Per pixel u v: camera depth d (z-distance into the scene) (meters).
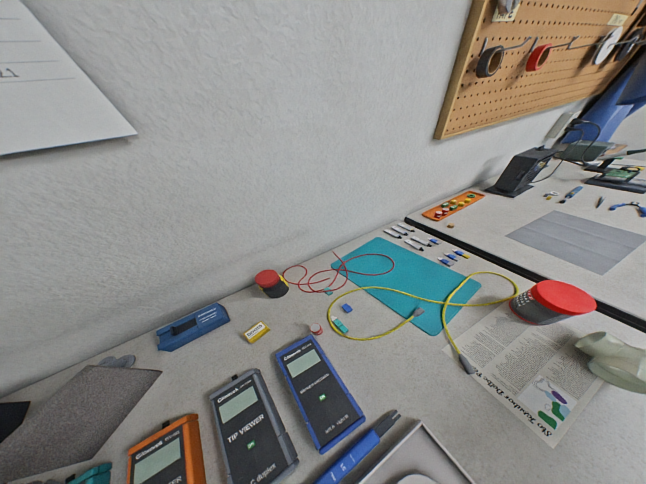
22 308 0.285
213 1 0.195
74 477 0.264
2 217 0.217
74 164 0.219
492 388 0.308
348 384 0.330
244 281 0.498
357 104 0.343
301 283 0.510
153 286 0.373
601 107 0.876
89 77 0.187
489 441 0.266
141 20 0.182
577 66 0.611
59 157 0.210
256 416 0.286
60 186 0.225
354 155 0.414
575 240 0.545
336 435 0.263
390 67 0.330
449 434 0.274
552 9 0.405
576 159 0.958
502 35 0.383
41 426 0.235
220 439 0.270
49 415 0.240
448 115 0.451
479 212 0.693
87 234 0.267
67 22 0.165
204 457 0.277
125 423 0.315
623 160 0.927
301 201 0.422
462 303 0.423
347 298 0.462
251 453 0.257
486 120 0.551
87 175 0.230
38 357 0.348
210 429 0.300
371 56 0.303
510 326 0.379
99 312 0.351
